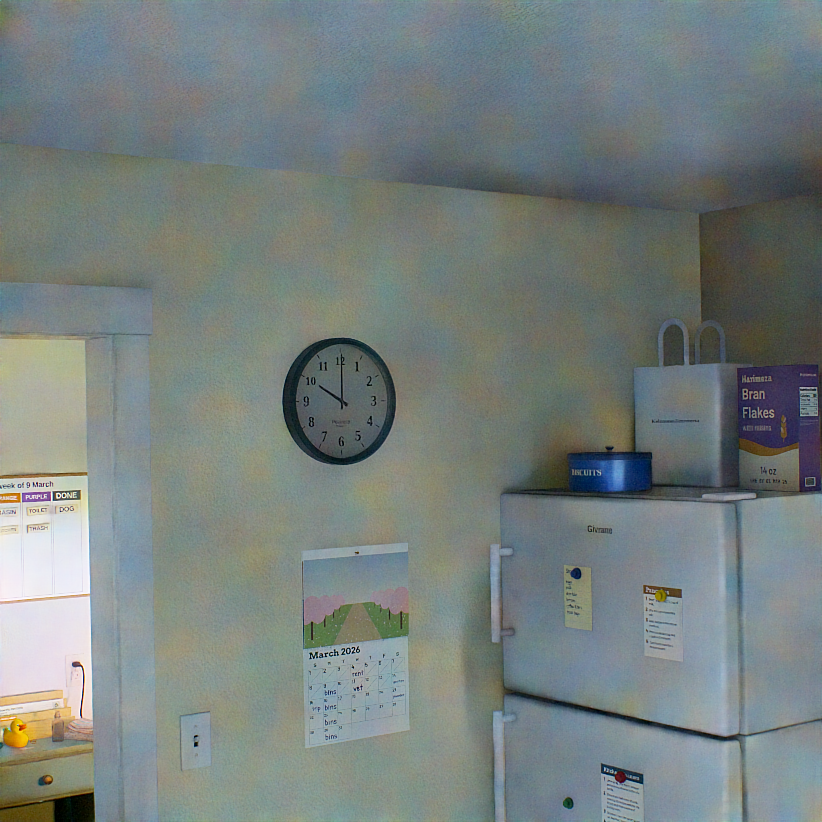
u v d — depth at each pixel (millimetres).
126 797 2814
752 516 2883
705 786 2870
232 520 2983
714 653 2846
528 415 3468
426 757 3272
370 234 3200
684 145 2868
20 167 2722
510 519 3358
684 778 2916
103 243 2821
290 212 3077
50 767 4637
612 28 1993
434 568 3293
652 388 3522
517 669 3344
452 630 3321
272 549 3039
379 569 3190
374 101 2423
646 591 2997
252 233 3021
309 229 3105
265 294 3038
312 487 3101
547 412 3504
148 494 2852
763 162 3076
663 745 2964
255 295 3023
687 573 2903
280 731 3044
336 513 3136
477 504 3370
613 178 3251
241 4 1844
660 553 2964
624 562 3051
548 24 1967
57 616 4989
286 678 3055
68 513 5004
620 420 3650
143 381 2849
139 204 2868
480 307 3384
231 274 2990
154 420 2881
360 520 3174
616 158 3000
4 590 4863
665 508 2951
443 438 3314
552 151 2908
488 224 3402
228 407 2981
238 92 2336
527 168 3101
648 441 3534
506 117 2572
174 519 2904
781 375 3143
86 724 4773
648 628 2994
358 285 3179
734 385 3410
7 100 2355
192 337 2934
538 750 3287
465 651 3343
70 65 2137
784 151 2951
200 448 2942
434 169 3092
